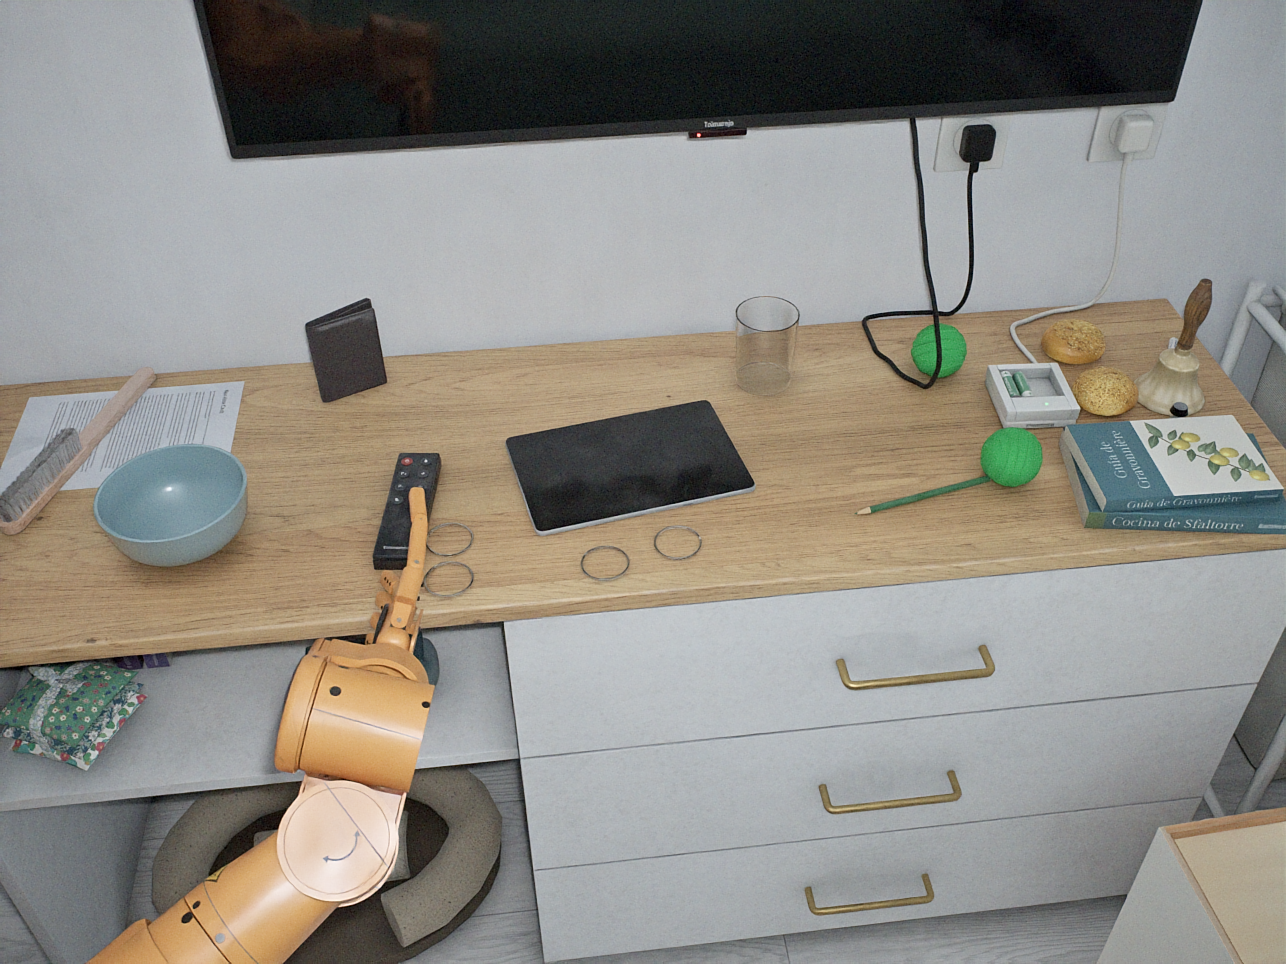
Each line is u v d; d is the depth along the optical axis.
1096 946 1.807
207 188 1.414
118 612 1.246
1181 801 1.651
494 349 1.579
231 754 1.458
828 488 1.378
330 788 0.836
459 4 1.161
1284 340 1.589
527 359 1.562
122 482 1.308
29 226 1.419
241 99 1.194
